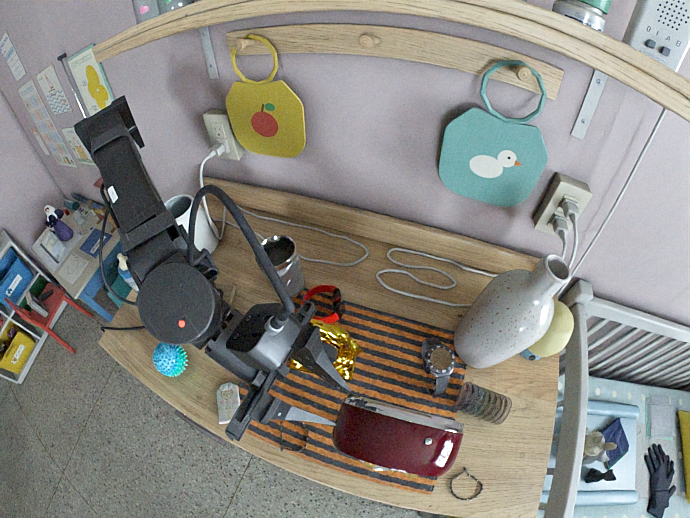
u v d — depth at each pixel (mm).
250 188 668
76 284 963
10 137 951
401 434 252
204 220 596
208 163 685
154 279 184
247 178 679
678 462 372
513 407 398
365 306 545
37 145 1105
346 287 573
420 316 527
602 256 441
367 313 531
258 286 578
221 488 923
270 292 569
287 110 452
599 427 551
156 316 178
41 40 445
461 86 351
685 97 95
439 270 583
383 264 604
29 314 1079
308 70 415
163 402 1167
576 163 347
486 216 511
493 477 325
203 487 914
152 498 828
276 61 383
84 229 1193
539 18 127
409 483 337
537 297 306
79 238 1149
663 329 425
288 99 433
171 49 435
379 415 269
